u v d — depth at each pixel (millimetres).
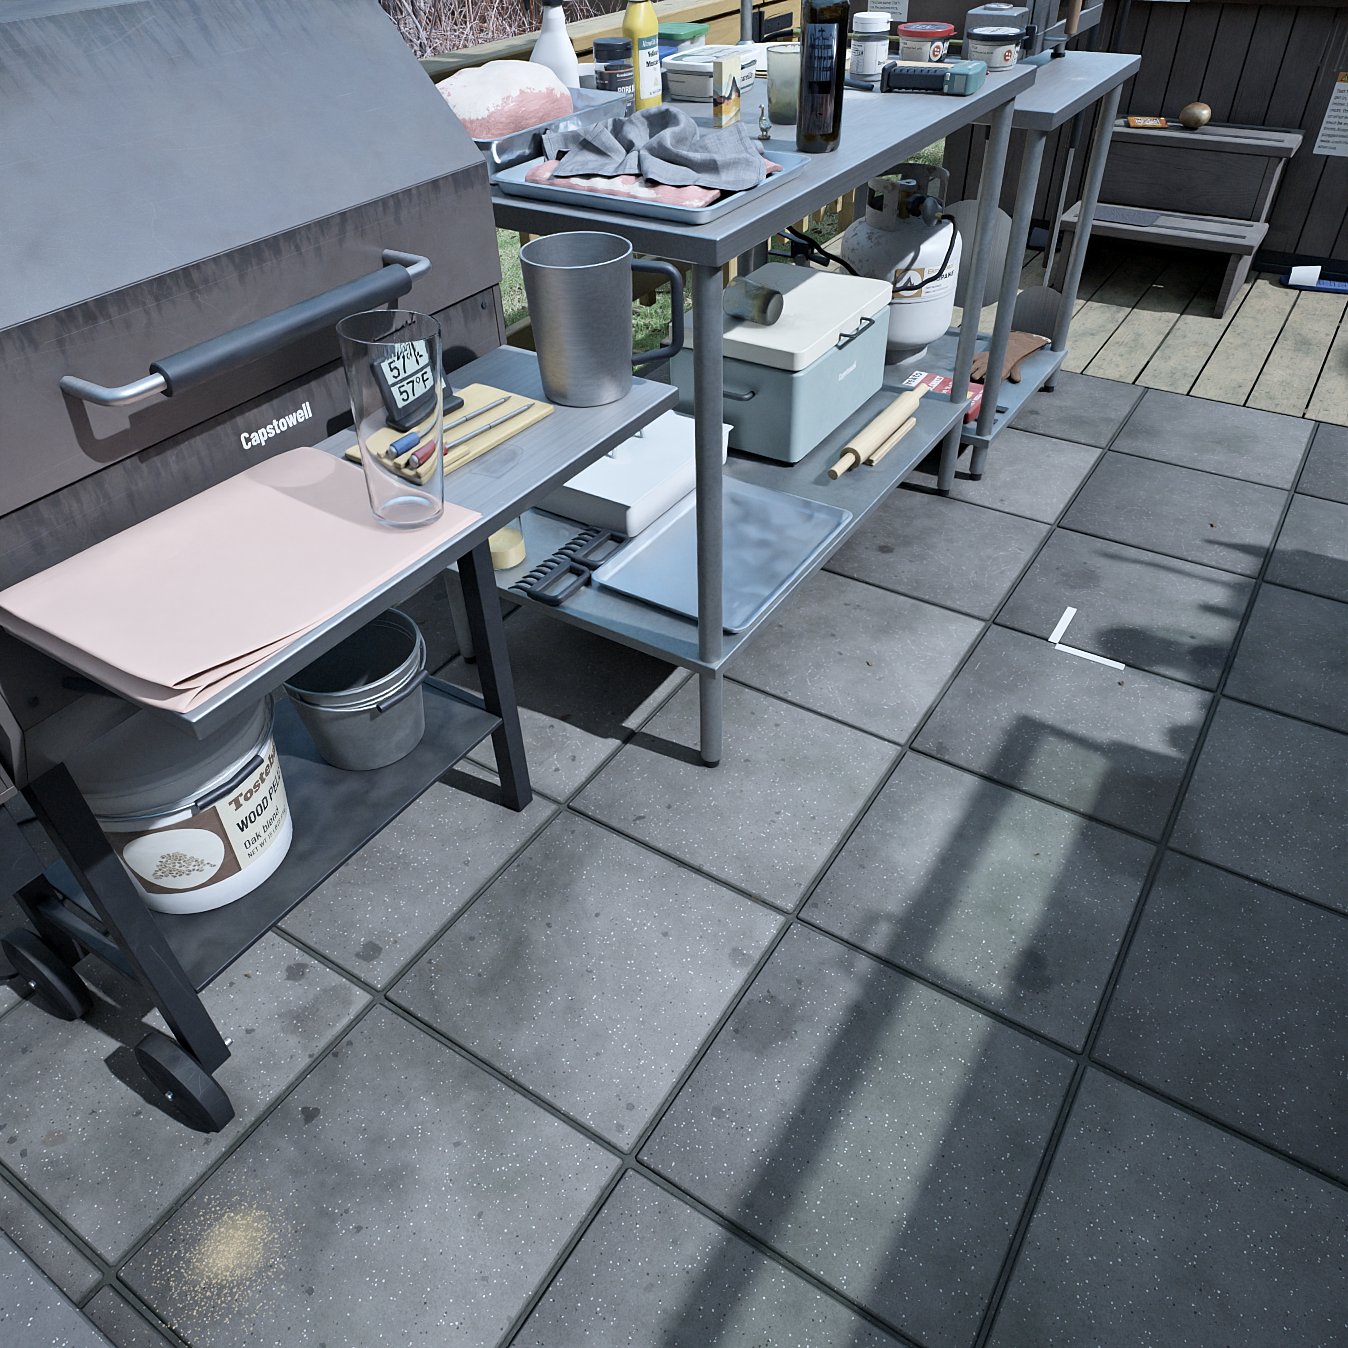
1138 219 3300
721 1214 1213
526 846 1665
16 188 767
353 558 821
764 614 1720
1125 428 2708
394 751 1493
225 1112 1250
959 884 1573
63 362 778
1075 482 2499
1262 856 1596
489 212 1098
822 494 2019
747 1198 1224
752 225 1229
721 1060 1361
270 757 1287
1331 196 3339
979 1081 1328
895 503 2448
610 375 1009
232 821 1240
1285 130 3256
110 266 795
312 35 974
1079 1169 1238
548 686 1966
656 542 1901
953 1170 1242
